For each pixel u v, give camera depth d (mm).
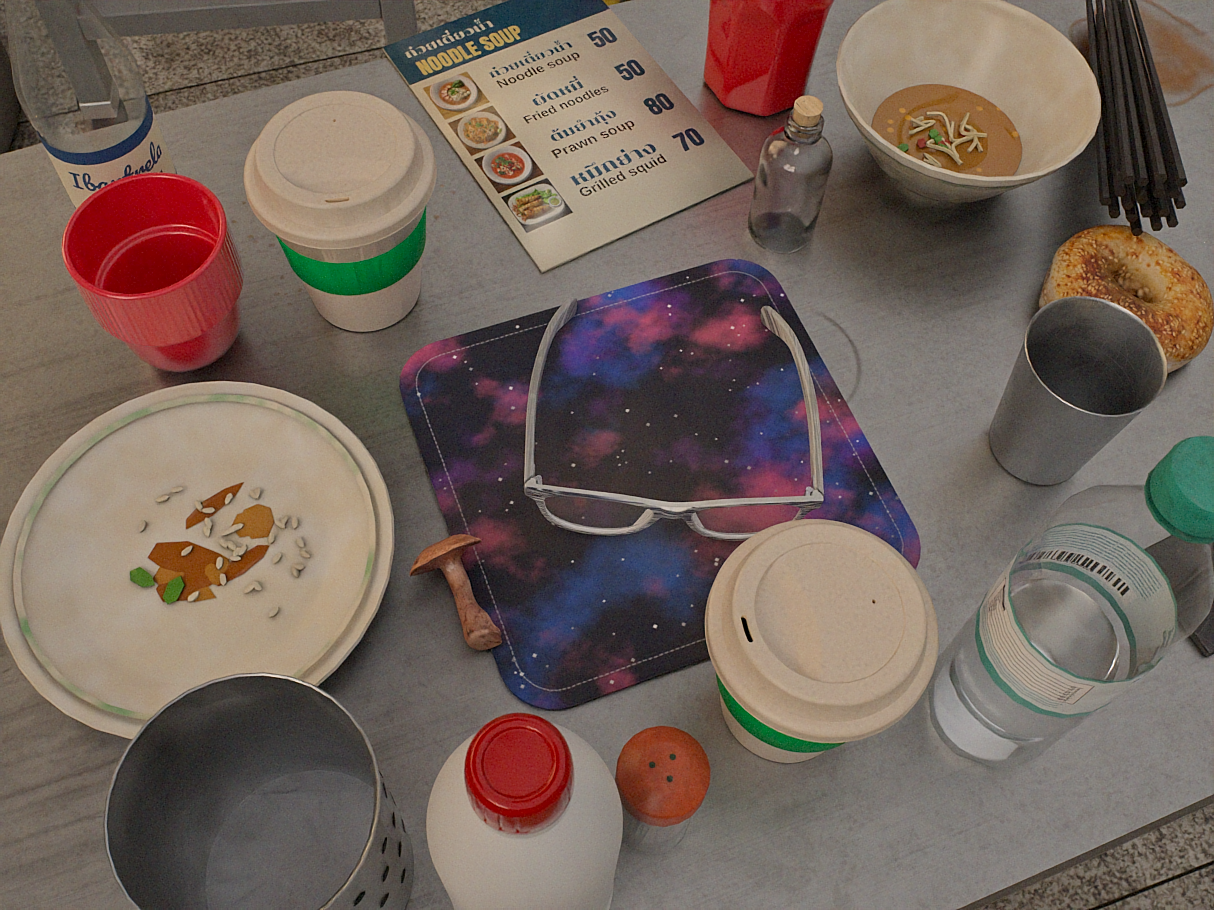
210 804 508
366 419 640
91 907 515
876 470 633
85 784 541
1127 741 570
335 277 609
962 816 550
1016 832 547
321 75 763
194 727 452
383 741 556
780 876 534
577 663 575
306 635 567
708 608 487
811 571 483
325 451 608
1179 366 663
